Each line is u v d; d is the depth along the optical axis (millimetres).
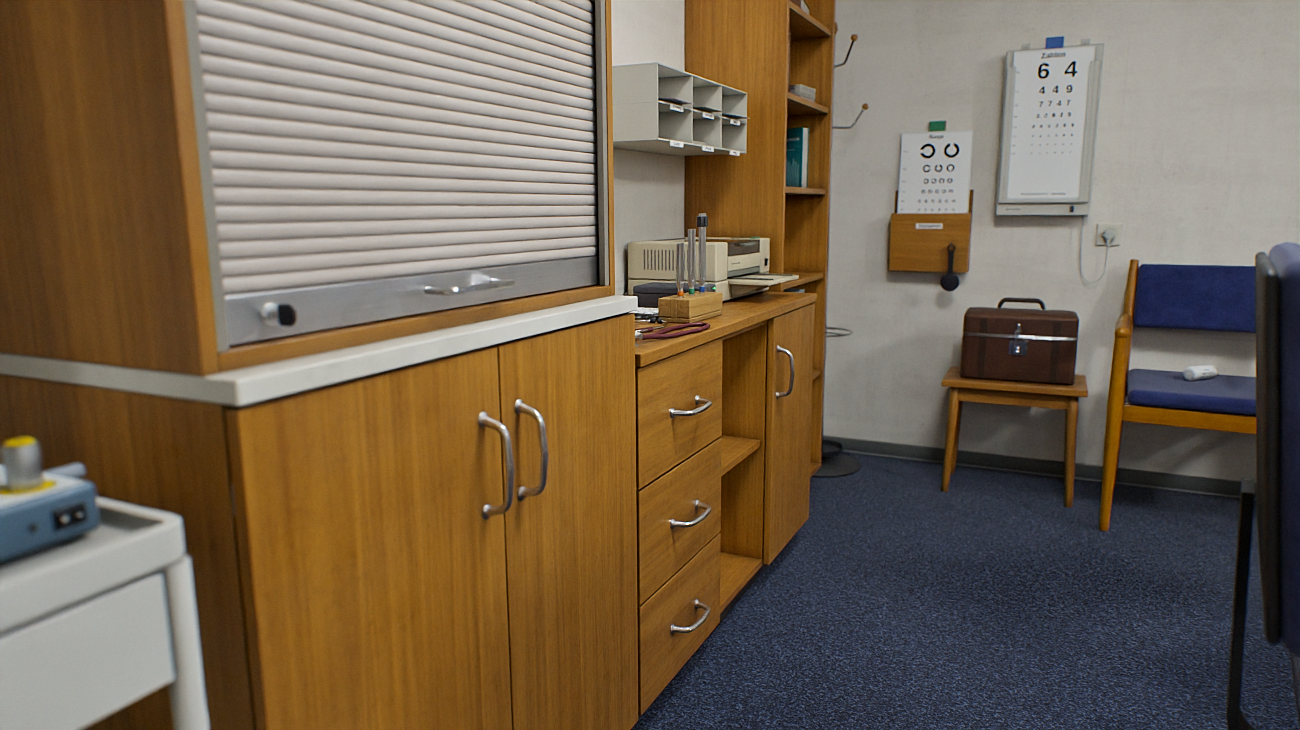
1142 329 3187
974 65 3287
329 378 882
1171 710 1821
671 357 1674
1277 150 2923
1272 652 2053
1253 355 3049
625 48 2323
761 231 2650
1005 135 3199
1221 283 2966
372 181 1006
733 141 2565
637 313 2023
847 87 3506
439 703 1094
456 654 1119
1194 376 2832
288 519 854
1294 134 2895
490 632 1185
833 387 3740
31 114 850
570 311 1305
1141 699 1862
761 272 2565
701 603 1881
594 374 1396
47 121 841
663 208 2614
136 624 657
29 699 591
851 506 3071
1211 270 2982
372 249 1017
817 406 3226
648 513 1630
